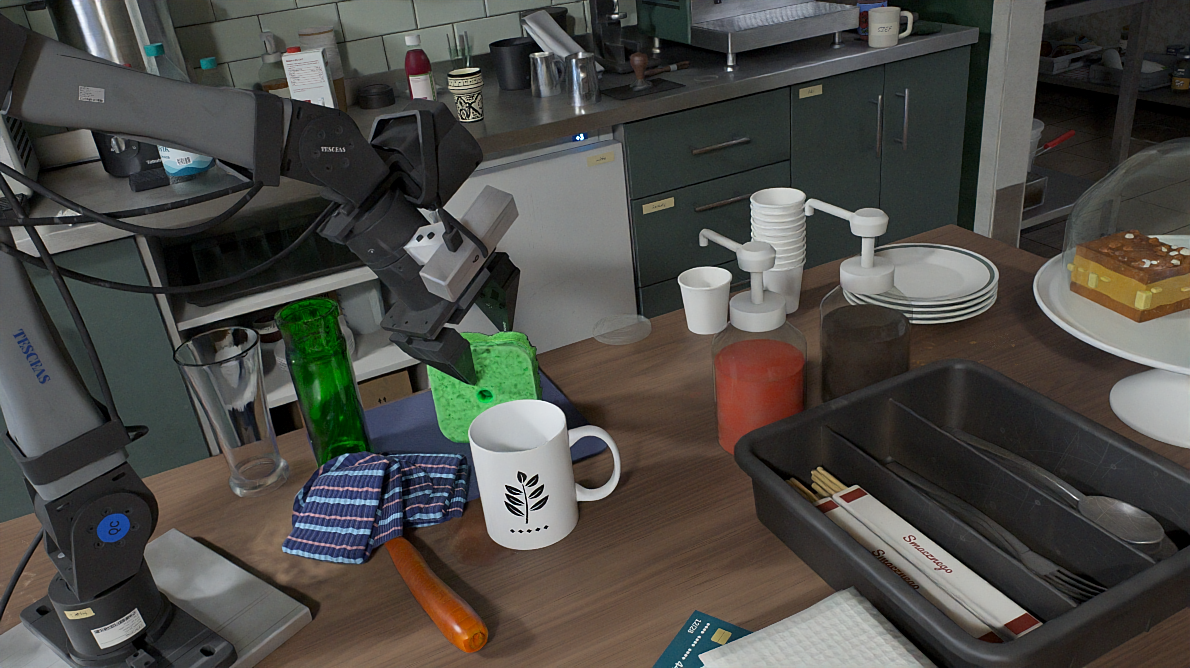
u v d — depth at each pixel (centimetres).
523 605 70.4
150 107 57.9
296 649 68.7
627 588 70.8
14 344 55.9
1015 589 61.1
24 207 184.1
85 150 224.9
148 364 193.3
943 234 125.1
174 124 59.2
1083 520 63.6
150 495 64.6
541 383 99.5
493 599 71.3
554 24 241.6
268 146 63.5
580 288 233.4
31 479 59.1
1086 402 86.5
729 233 246.6
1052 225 354.0
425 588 69.7
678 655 64.3
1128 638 60.9
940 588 62.2
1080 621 54.3
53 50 53.5
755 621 66.5
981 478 71.7
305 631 70.3
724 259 249.2
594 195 225.3
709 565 72.2
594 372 101.3
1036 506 67.3
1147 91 431.1
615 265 235.4
